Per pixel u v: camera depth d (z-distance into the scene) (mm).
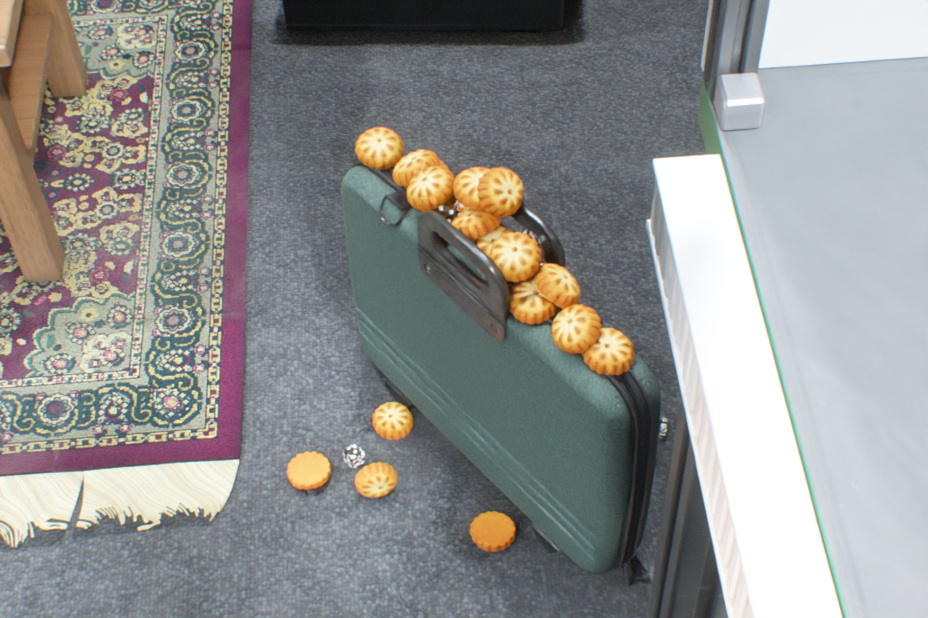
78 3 2148
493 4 2011
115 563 1562
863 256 610
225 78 2034
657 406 1310
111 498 1611
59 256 1802
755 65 656
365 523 1584
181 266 1817
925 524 529
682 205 636
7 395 1699
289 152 1947
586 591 1524
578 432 1340
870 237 617
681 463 894
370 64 2053
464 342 1441
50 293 1796
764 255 612
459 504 1595
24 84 1818
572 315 1292
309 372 1715
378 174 1453
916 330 585
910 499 536
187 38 2090
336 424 1667
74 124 1985
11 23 1491
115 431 1663
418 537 1571
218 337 1744
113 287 1799
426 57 2059
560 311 1333
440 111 1988
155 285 1798
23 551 1575
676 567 935
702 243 622
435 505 1595
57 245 1796
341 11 2030
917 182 636
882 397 565
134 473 1628
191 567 1556
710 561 952
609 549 1453
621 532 1434
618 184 1891
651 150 1928
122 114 1994
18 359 1732
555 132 1955
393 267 1485
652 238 678
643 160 1917
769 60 681
